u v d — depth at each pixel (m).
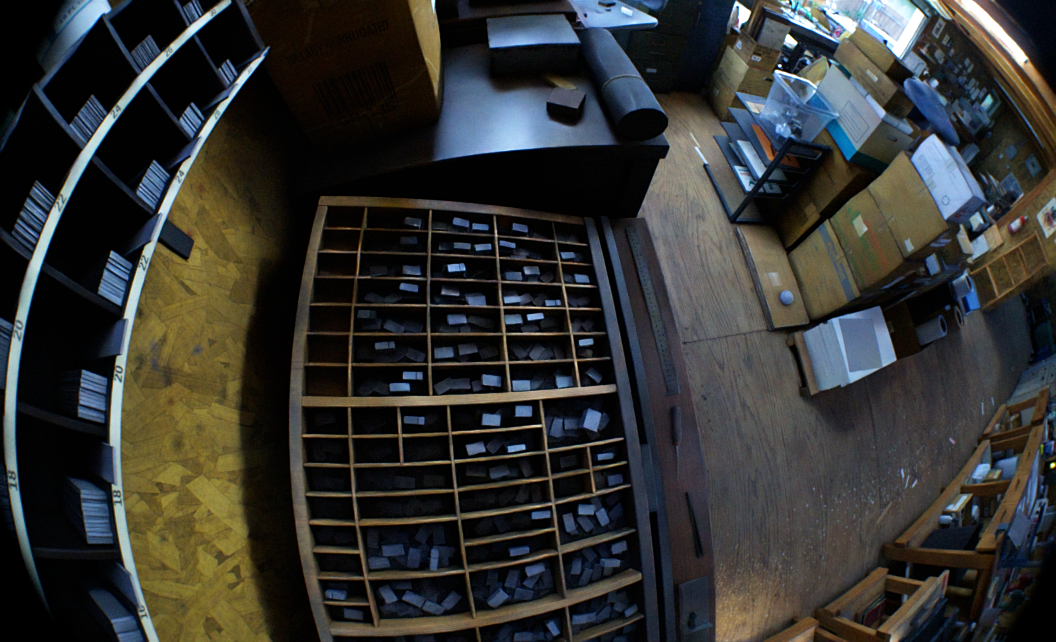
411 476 0.335
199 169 0.240
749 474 1.226
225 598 0.173
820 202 1.251
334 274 0.389
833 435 1.257
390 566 0.290
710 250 1.605
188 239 0.234
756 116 1.242
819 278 1.352
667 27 1.539
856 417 1.278
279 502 0.332
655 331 0.535
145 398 0.166
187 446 0.208
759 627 0.939
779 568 1.049
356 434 0.334
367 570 0.269
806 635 0.741
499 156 0.453
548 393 0.406
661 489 0.423
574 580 0.345
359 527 0.280
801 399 1.331
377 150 0.458
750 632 0.936
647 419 0.456
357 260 0.382
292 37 0.257
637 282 0.567
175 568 0.131
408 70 0.372
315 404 0.308
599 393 0.430
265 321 0.379
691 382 1.376
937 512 0.823
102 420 0.066
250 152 0.331
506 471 0.367
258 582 0.234
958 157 0.478
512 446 0.371
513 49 0.470
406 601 0.275
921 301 0.991
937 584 0.402
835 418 1.286
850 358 1.088
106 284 0.078
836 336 1.133
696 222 1.664
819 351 1.249
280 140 0.398
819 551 1.050
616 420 0.439
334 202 0.394
